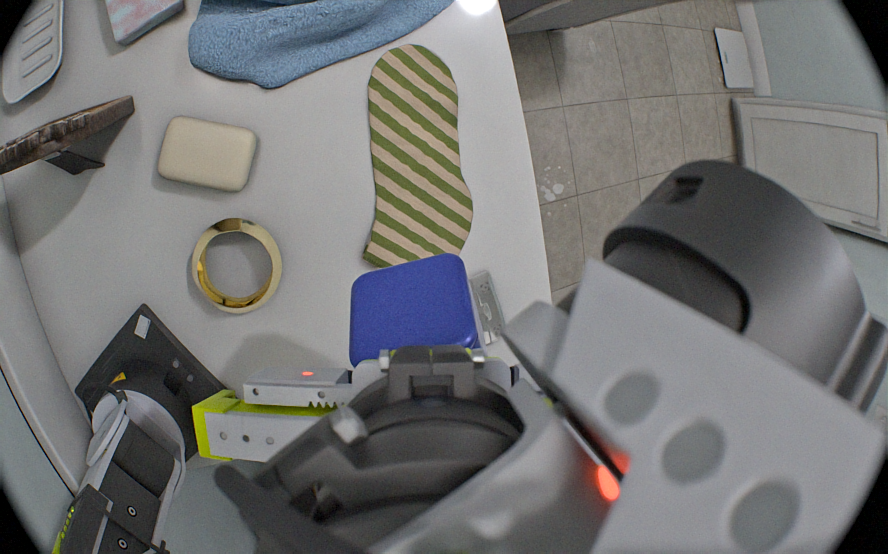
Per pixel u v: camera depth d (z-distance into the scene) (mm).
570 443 54
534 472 50
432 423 91
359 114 380
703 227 56
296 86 355
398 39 372
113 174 314
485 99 413
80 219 310
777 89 1574
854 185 1067
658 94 1506
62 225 302
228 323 385
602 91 1420
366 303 238
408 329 220
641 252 66
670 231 59
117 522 178
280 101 354
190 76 319
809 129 1220
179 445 305
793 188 1408
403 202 411
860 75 1020
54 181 289
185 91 321
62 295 316
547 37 1306
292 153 369
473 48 396
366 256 403
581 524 50
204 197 352
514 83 418
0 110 237
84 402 314
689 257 58
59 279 311
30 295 296
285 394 161
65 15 243
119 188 319
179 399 343
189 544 487
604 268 57
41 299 306
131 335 339
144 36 290
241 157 331
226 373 395
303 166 375
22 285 283
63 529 150
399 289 239
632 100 1471
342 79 366
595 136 1453
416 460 59
